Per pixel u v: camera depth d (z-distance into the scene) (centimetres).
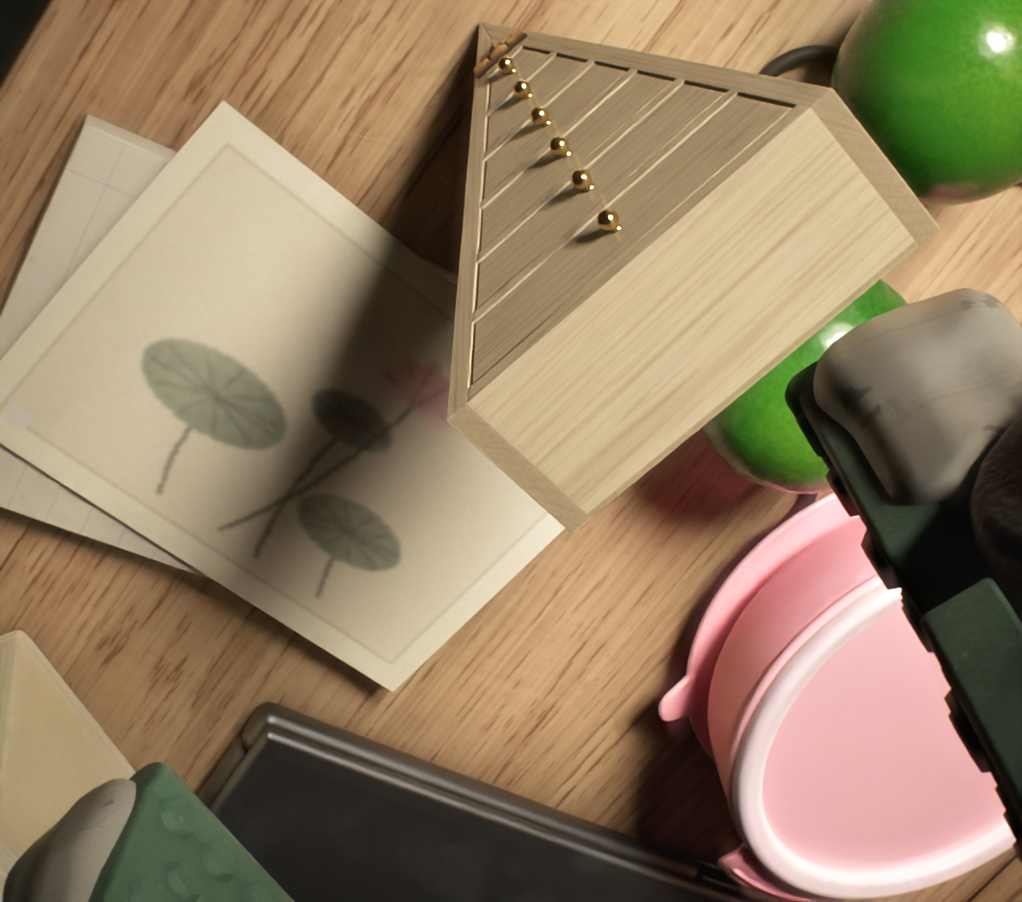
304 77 36.3
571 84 30.2
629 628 46.6
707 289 24.6
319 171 37.6
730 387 25.6
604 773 49.5
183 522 40.6
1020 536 6.2
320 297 38.2
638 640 46.9
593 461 25.9
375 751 46.0
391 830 46.3
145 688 44.4
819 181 24.0
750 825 43.4
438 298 38.7
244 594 42.1
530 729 47.9
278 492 40.8
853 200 24.3
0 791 36.7
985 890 55.7
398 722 46.8
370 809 45.7
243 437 39.8
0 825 35.8
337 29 35.9
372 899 47.6
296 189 36.6
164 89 35.8
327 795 45.1
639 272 24.2
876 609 40.3
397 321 38.9
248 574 41.8
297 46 35.9
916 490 7.0
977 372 7.7
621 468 26.0
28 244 36.9
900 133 34.6
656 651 47.3
